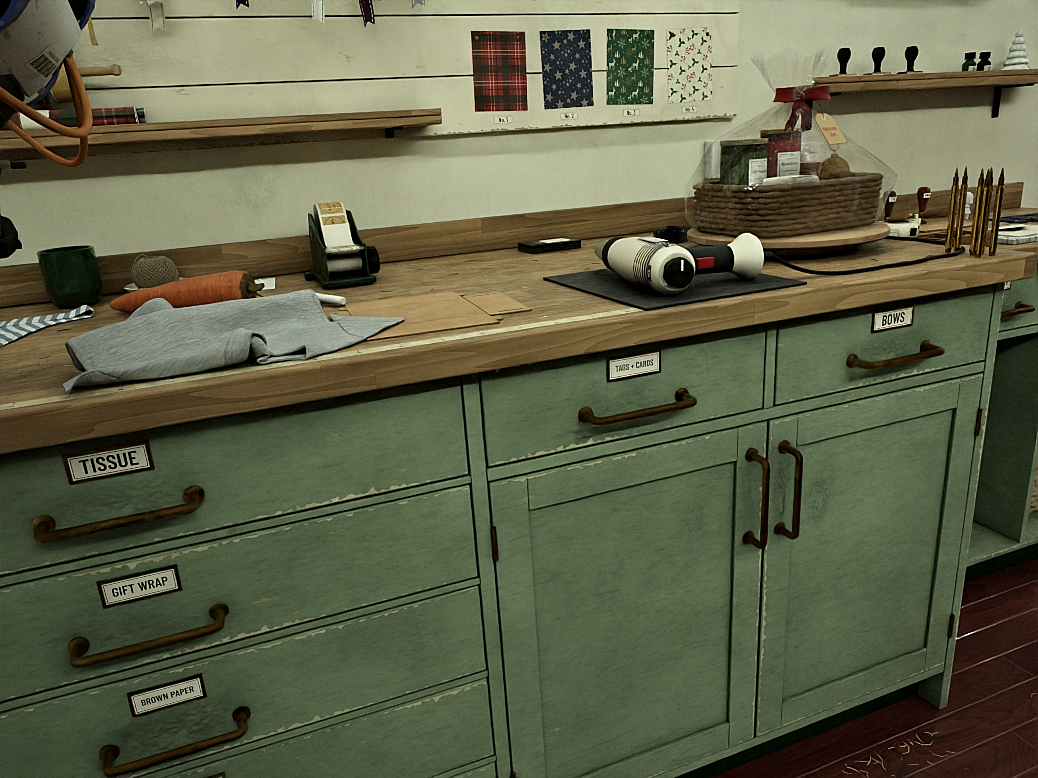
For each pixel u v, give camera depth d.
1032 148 2.177
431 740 1.076
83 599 0.849
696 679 1.248
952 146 2.066
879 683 1.418
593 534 1.092
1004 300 1.620
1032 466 1.811
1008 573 1.942
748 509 1.179
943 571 1.398
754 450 1.147
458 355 0.898
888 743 1.440
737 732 1.309
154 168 1.388
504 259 1.508
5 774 0.869
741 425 1.137
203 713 0.939
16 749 0.866
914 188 2.056
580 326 0.947
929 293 1.150
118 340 0.857
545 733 1.160
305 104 1.432
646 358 1.034
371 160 1.523
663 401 1.066
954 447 1.317
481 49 1.522
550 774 1.186
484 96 1.549
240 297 1.153
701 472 1.134
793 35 1.796
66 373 0.878
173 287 1.170
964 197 1.237
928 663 1.457
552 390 0.997
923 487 1.326
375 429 0.922
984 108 2.071
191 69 1.349
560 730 1.169
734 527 1.181
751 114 1.811
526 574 1.060
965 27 1.974
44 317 1.193
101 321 1.163
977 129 2.082
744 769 1.404
